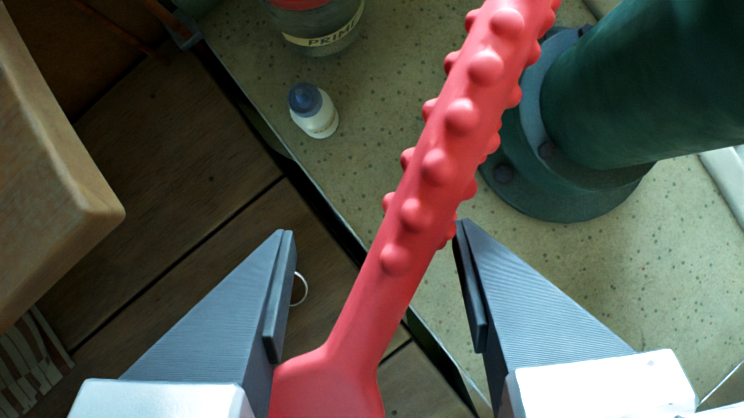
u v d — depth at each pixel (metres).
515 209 0.419
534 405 0.063
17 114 0.106
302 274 0.444
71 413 0.065
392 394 0.439
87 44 0.383
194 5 0.406
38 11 0.308
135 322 0.449
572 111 0.284
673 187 0.414
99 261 0.451
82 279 0.451
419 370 0.438
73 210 0.105
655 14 0.177
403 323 0.453
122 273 0.450
